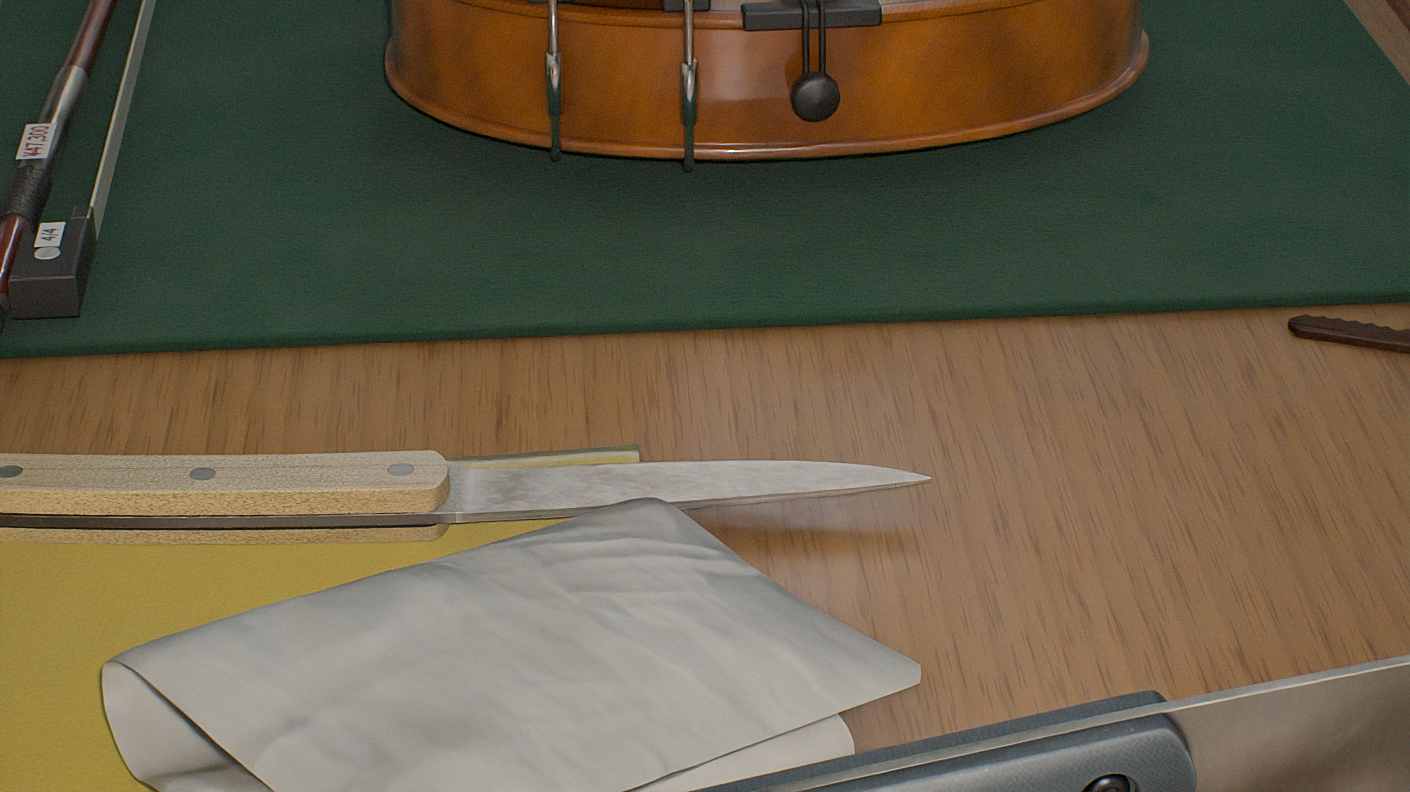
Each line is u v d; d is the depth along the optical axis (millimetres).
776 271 679
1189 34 811
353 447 615
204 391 637
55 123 734
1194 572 569
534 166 732
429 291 671
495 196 716
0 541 578
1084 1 722
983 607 558
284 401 633
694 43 697
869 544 579
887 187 720
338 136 750
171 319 659
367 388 638
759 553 576
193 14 829
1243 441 615
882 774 450
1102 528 584
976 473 604
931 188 719
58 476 576
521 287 672
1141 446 613
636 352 652
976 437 617
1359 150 740
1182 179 724
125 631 550
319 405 631
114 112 740
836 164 732
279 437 619
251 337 652
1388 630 549
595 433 619
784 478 585
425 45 730
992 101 718
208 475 576
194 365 648
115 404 632
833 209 709
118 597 561
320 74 788
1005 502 593
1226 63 792
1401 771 462
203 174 730
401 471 577
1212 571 569
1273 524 584
